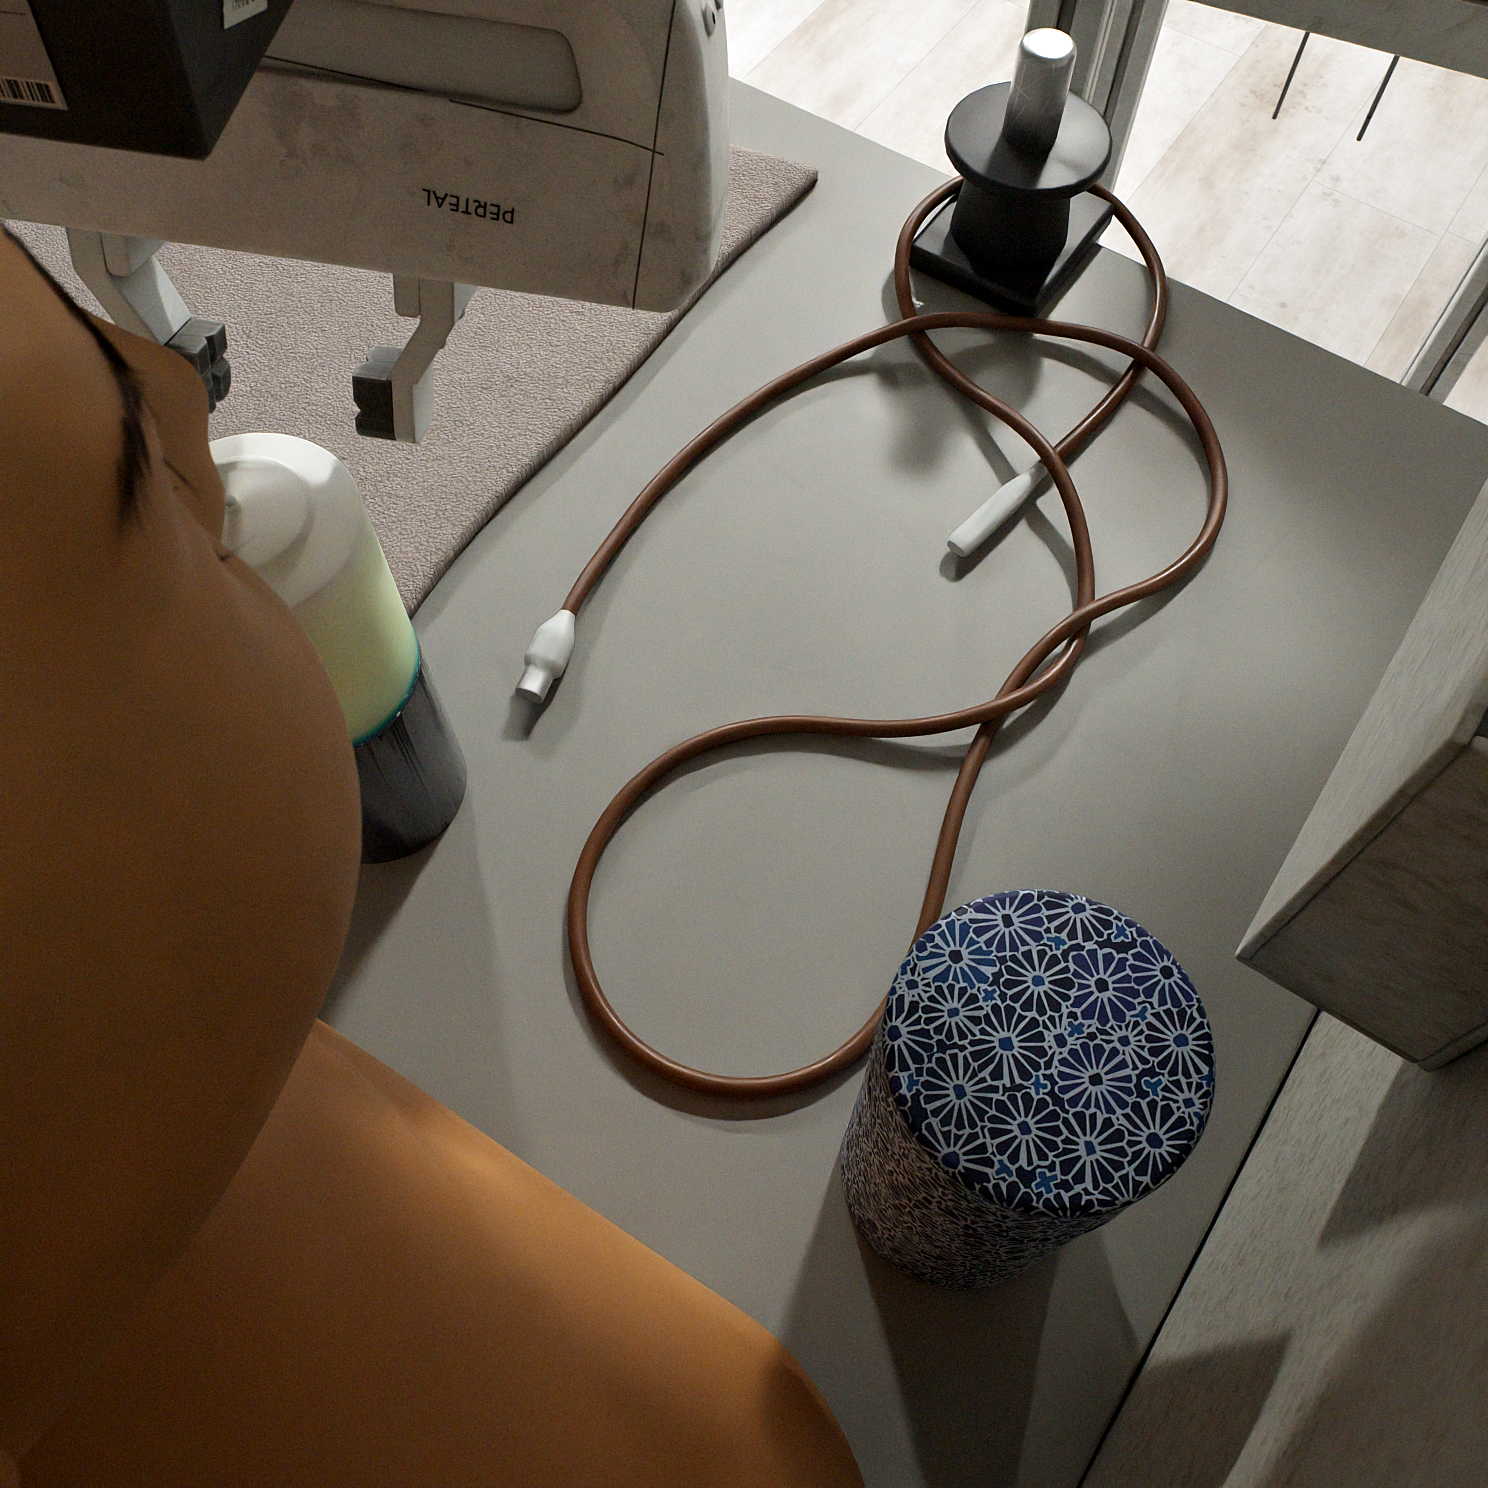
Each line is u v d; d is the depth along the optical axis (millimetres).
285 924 143
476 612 484
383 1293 252
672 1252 386
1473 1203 224
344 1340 243
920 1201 299
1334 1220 289
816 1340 375
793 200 577
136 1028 126
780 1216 390
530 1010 418
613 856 441
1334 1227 286
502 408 521
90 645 115
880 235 572
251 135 277
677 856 441
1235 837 446
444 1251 264
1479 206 1868
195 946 130
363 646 346
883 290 557
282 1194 248
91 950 118
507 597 487
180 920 127
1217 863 441
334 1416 235
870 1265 384
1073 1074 271
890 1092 272
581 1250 305
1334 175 1893
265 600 153
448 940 428
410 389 321
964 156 510
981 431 523
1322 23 658
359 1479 233
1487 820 212
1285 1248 311
